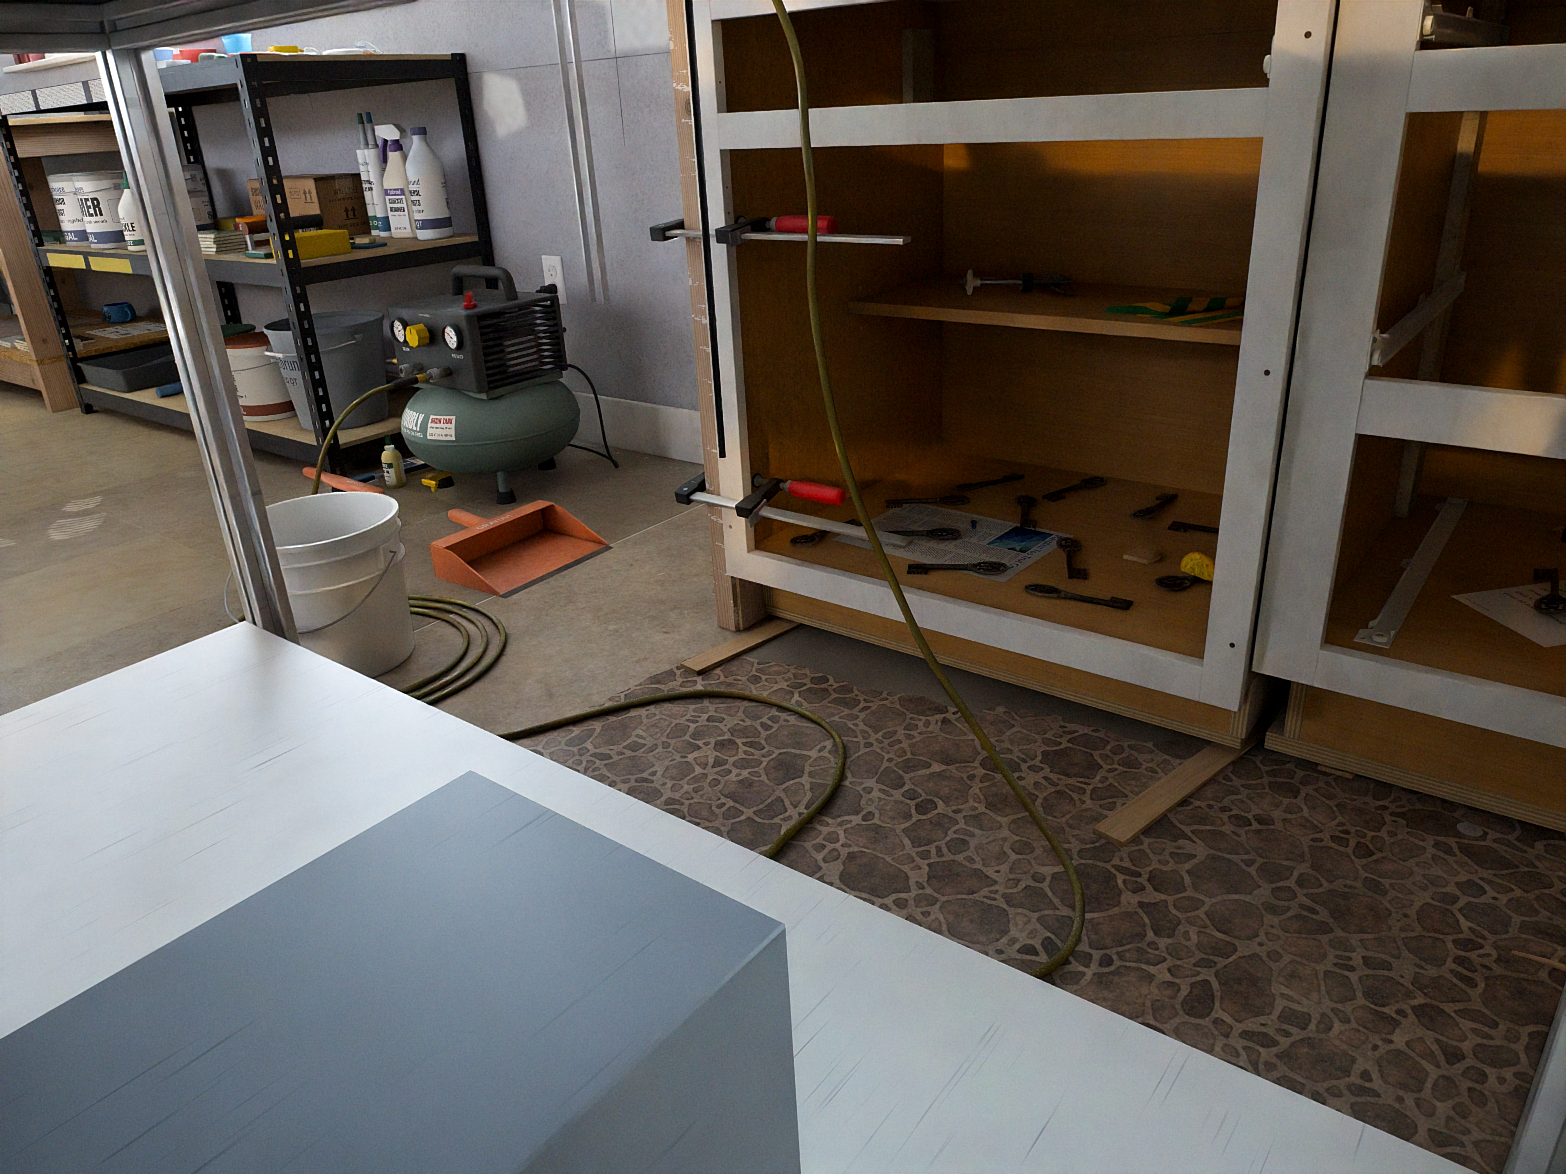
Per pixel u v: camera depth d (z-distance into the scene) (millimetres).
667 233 1470
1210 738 1351
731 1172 471
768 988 462
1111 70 1644
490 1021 419
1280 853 1162
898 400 1912
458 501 2393
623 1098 396
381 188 2792
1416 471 1487
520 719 1508
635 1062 399
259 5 853
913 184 1806
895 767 1351
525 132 2548
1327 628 1223
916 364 1934
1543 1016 939
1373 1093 878
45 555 2212
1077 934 1047
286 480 2606
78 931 790
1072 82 1685
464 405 2265
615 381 2657
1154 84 1613
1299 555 1150
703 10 1343
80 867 861
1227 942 1045
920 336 1925
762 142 1358
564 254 2611
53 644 1810
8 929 795
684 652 1670
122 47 1008
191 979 447
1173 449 1793
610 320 2593
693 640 1707
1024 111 1144
